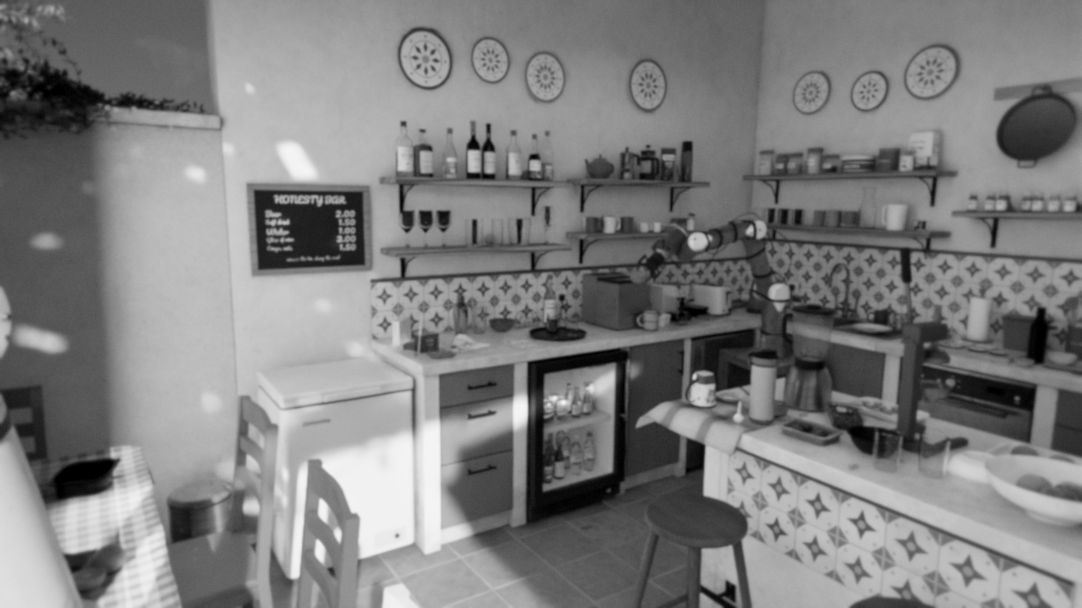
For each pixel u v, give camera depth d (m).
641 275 3.601
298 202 3.238
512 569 3.075
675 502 2.292
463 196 3.731
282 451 2.831
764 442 2.133
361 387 2.962
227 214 3.088
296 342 3.335
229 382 3.189
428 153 3.443
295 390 2.863
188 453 3.135
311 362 3.389
